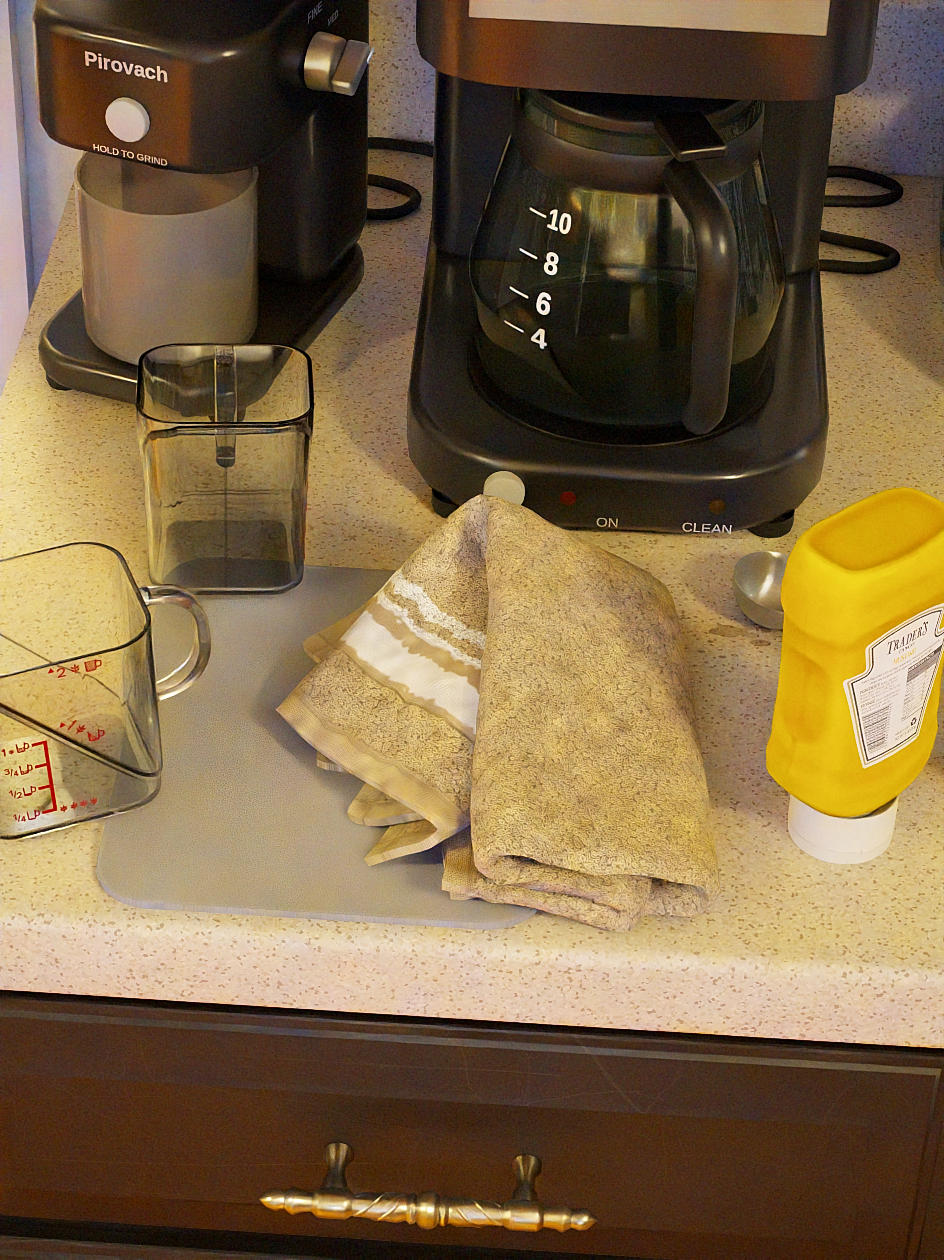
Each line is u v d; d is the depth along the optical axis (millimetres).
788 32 1174
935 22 1551
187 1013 1188
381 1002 1145
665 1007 1138
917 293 1511
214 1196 1237
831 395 1434
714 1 1168
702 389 1252
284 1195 1193
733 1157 1204
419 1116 1201
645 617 1210
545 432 1322
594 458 1311
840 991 1128
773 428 1334
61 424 1396
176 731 1216
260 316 1431
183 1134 1215
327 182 1415
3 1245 1279
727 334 1237
